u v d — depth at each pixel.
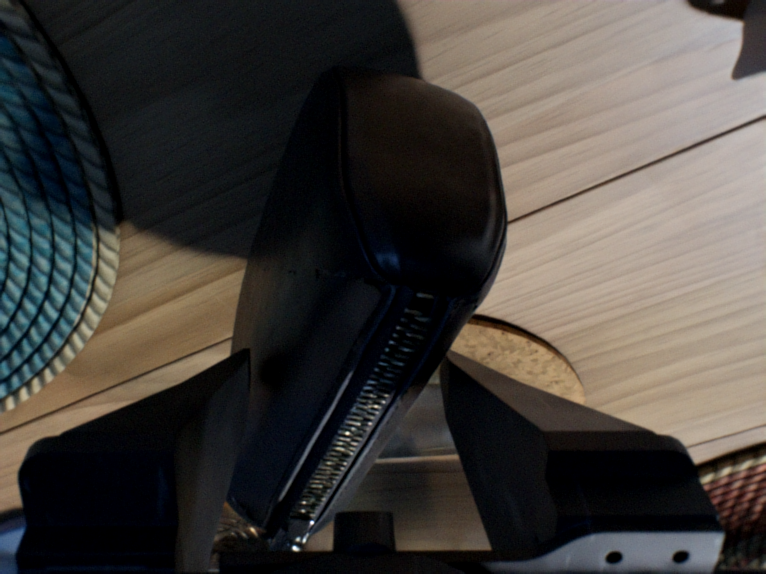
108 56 0.263
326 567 0.143
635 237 0.319
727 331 0.358
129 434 0.167
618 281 0.336
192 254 0.325
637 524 0.159
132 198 0.305
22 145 0.281
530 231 0.317
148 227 0.315
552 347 0.366
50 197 0.296
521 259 0.327
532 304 0.346
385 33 0.258
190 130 0.283
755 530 0.472
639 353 0.369
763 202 0.307
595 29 0.257
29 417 0.402
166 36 0.258
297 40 0.259
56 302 0.335
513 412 0.185
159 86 0.271
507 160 0.293
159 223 0.313
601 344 0.364
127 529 0.170
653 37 0.259
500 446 0.194
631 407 0.398
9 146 0.280
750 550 0.489
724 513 0.457
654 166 0.295
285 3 0.251
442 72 0.268
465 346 0.355
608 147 0.289
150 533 0.169
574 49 0.262
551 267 0.330
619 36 0.259
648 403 0.395
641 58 0.264
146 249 0.323
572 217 0.312
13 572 0.494
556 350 0.367
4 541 0.470
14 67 0.259
